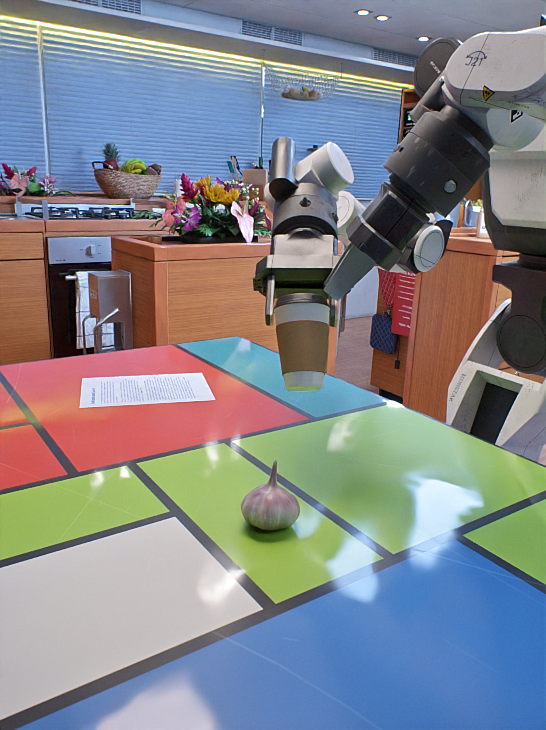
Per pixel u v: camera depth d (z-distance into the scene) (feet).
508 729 1.303
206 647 1.503
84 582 1.728
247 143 14.192
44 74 11.502
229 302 6.397
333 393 3.379
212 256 6.134
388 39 13.287
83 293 9.000
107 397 3.187
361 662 1.473
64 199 10.664
